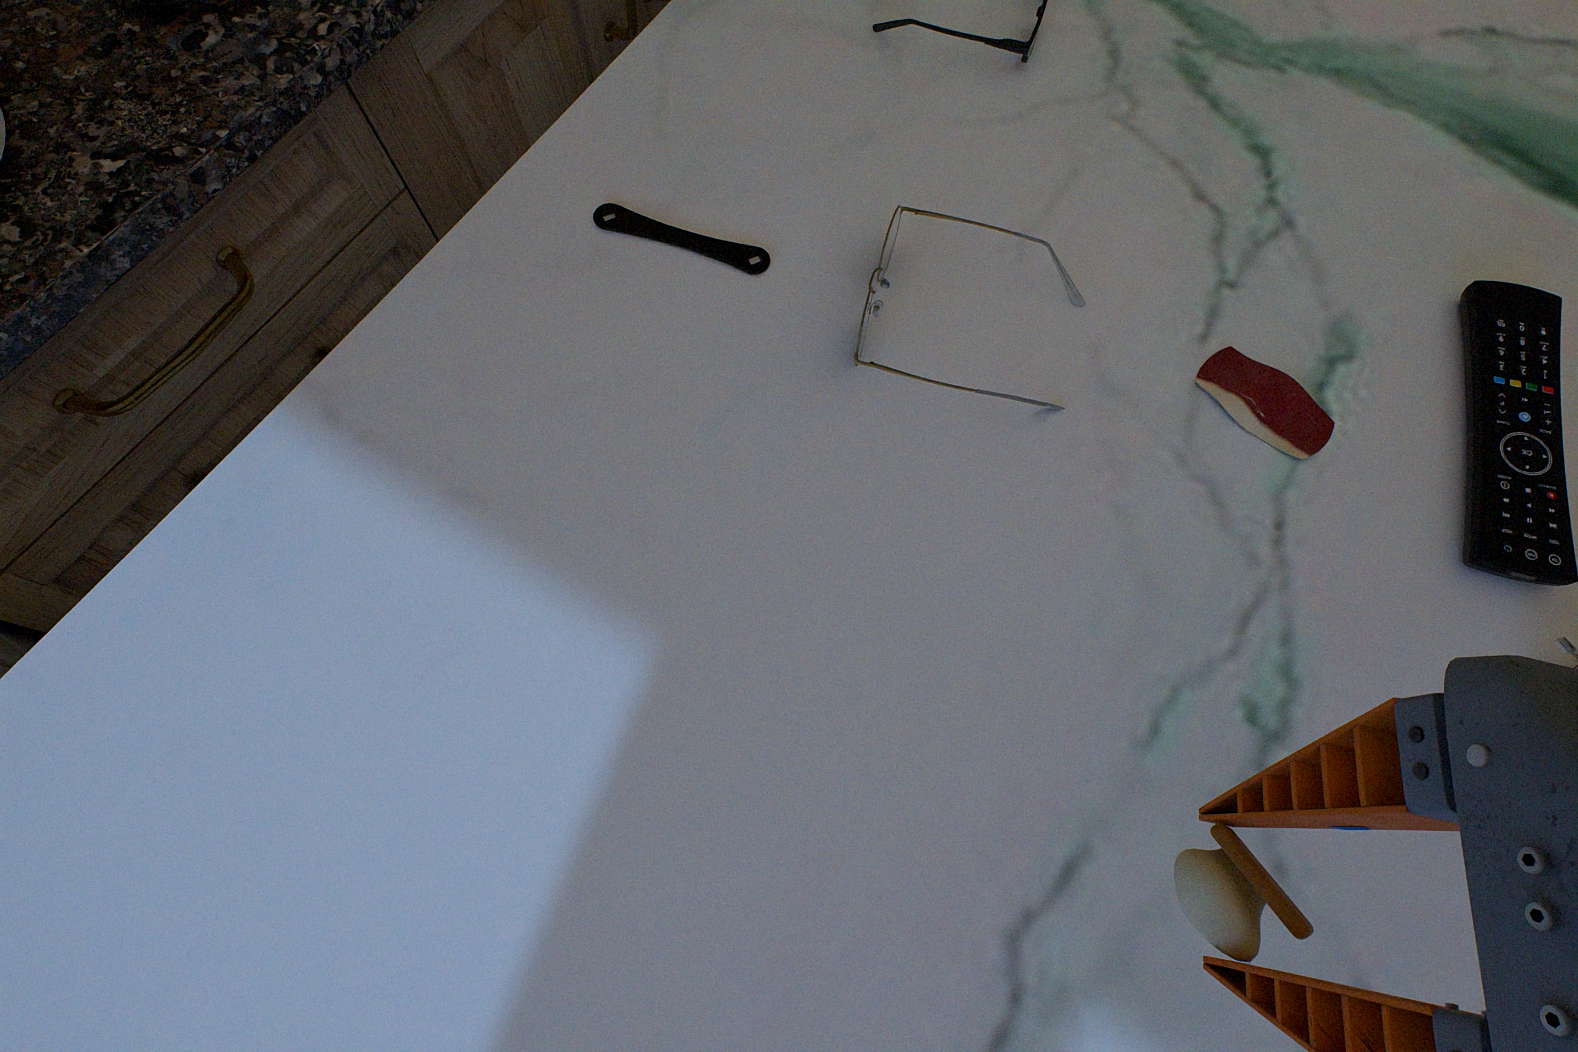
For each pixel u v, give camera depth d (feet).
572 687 1.657
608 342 1.947
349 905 1.513
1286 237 2.079
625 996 1.466
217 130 1.995
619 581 1.737
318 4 2.147
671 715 1.640
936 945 1.500
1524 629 1.726
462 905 1.515
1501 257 2.061
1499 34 2.328
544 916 1.509
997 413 1.892
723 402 1.894
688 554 1.761
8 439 2.050
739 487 1.818
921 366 1.935
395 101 2.478
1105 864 1.552
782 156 2.156
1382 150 2.180
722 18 2.328
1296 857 1.562
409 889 1.523
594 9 2.996
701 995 1.467
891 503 1.809
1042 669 1.682
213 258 2.250
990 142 2.180
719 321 1.972
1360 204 2.117
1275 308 2.003
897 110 2.216
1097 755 1.623
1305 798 0.903
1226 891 0.990
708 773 1.601
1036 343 1.961
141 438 2.330
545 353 1.934
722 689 1.659
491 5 2.605
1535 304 1.924
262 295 2.422
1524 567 1.696
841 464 1.841
